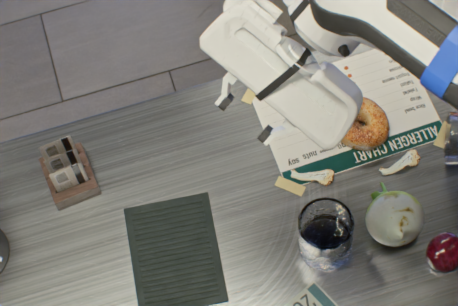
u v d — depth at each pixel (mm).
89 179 1672
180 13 2942
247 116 1731
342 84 1155
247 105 1740
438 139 1683
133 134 1732
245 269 1609
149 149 1717
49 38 2938
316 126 1173
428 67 890
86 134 1739
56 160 1629
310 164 1681
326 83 1140
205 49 1173
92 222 1665
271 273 1603
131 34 2923
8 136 2805
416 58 908
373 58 1762
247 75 1171
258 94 1176
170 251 1629
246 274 1605
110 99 2832
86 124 1748
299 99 1166
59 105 2836
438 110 1708
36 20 2970
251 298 1587
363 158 1678
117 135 1734
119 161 1711
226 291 1592
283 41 1164
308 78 1155
